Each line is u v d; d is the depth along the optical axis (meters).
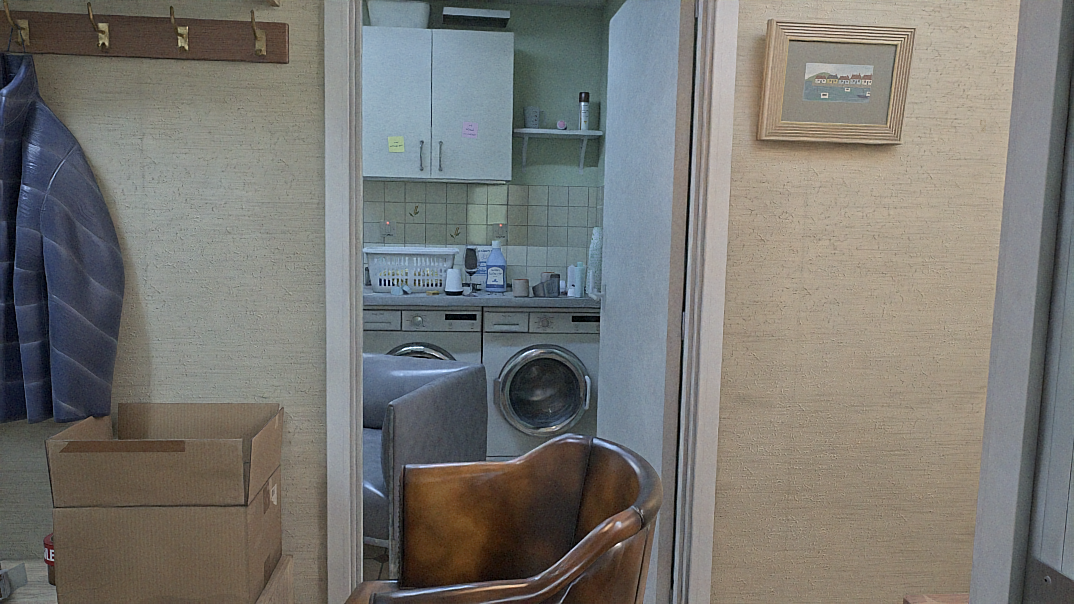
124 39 1.694
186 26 1.703
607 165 2.736
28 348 1.615
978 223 1.936
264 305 1.799
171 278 1.774
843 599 2.012
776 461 1.955
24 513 1.800
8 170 1.608
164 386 1.798
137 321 1.777
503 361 3.634
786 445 1.953
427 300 3.506
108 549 1.524
